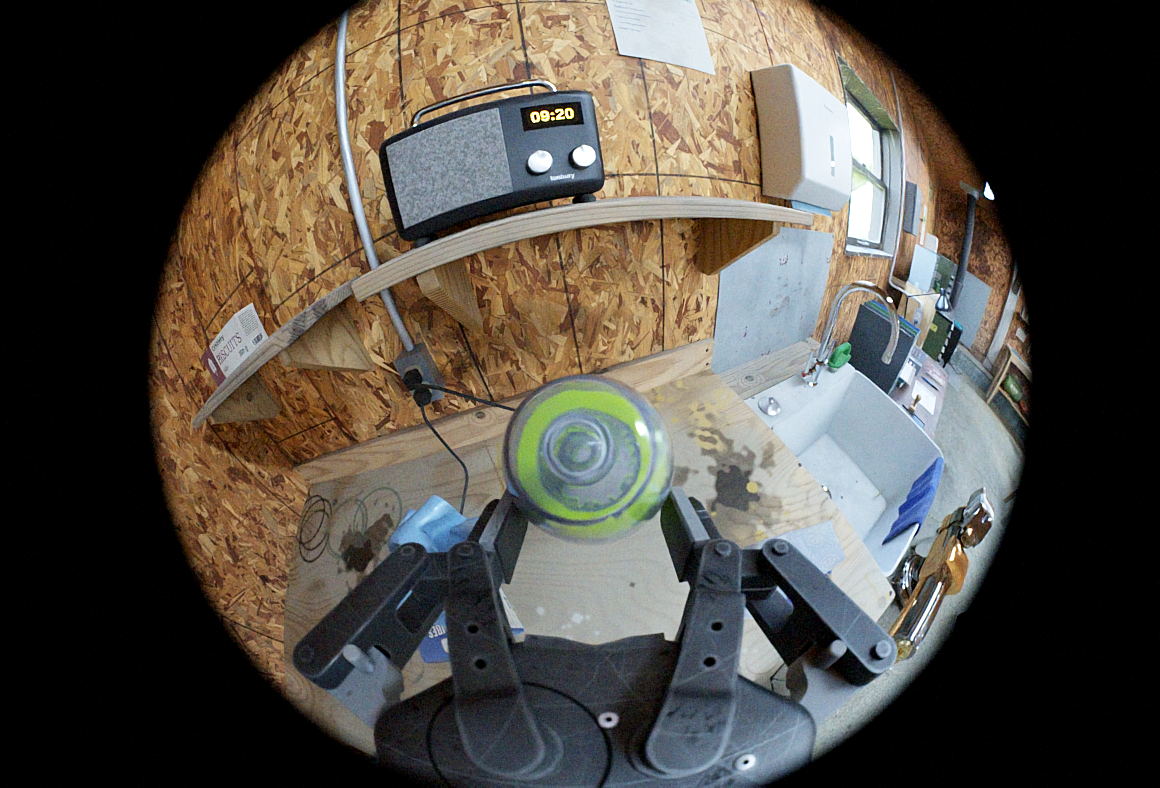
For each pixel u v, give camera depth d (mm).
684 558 72
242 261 160
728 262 431
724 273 542
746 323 657
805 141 255
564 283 464
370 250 294
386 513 437
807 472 395
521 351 516
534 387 575
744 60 211
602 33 176
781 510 356
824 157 277
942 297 462
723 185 416
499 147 198
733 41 175
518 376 547
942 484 595
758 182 422
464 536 362
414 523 326
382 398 464
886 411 509
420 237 244
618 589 318
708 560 59
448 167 195
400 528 321
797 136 259
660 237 459
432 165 187
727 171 397
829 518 308
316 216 223
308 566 281
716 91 274
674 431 545
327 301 231
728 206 237
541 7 115
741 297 598
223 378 148
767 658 169
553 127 198
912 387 585
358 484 498
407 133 154
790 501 363
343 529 388
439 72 166
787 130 270
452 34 117
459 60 162
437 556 63
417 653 210
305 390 373
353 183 219
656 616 274
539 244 409
